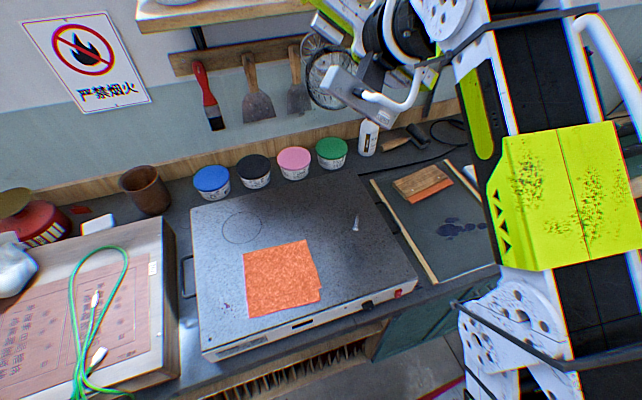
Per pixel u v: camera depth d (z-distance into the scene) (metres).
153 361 0.539
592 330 0.161
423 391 1.297
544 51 0.176
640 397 0.159
